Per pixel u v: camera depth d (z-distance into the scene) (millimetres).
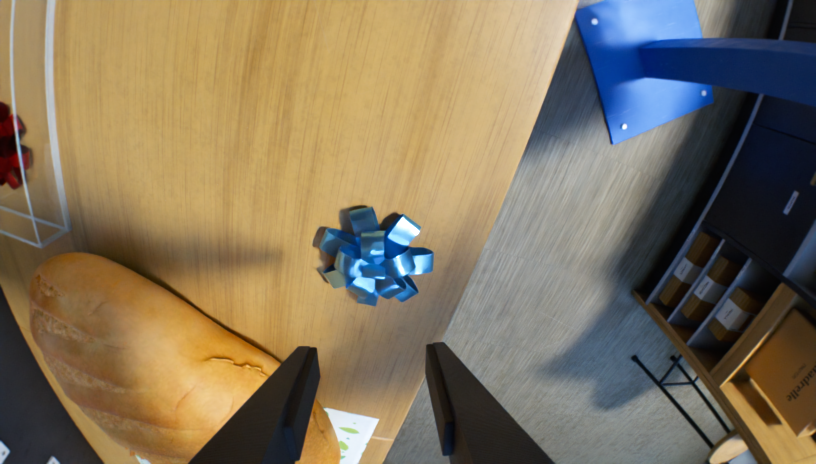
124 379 152
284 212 182
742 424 678
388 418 278
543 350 1482
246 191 176
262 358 210
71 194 174
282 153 165
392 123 158
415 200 178
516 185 1092
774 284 838
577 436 1898
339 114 156
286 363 82
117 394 155
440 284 205
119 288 164
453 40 138
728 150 957
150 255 198
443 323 221
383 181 173
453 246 192
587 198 1107
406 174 171
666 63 748
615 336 1445
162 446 168
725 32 776
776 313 670
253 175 171
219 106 152
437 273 201
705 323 918
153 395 158
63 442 317
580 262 1240
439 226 186
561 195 1105
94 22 124
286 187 175
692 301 1008
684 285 1081
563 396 1668
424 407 1701
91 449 378
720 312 881
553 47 137
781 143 705
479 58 142
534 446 53
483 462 50
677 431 1974
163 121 155
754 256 778
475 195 176
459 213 181
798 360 640
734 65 519
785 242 677
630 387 1653
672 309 1198
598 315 1377
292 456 65
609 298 1330
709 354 955
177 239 191
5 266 207
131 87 144
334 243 179
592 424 1831
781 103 697
